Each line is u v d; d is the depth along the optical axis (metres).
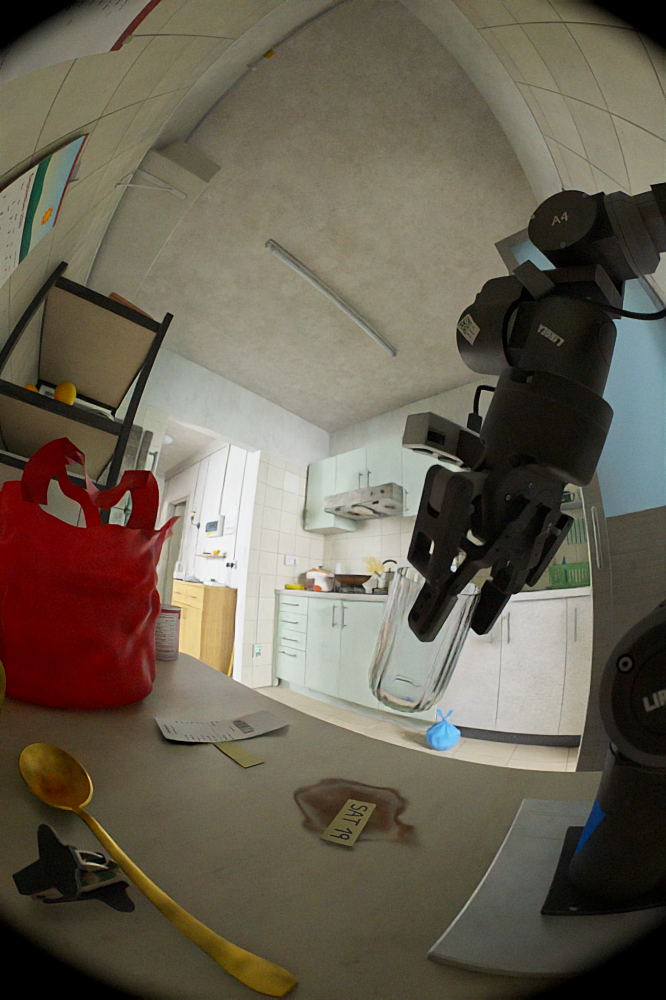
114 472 0.678
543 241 0.136
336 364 2.504
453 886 0.071
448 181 1.024
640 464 0.480
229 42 0.230
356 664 1.980
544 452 0.136
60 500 0.706
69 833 0.066
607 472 0.538
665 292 0.368
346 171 1.038
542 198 0.885
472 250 1.391
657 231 0.080
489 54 0.240
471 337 0.199
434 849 0.108
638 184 0.231
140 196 0.724
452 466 2.235
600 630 0.465
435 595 0.170
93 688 0.234
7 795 0.062
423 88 0.582
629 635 0.077
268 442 2.969
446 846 0.109
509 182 0.944
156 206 0.784
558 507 0.179
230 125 0.768
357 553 2.963
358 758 0.245
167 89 0.290
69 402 0.642
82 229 0.579
